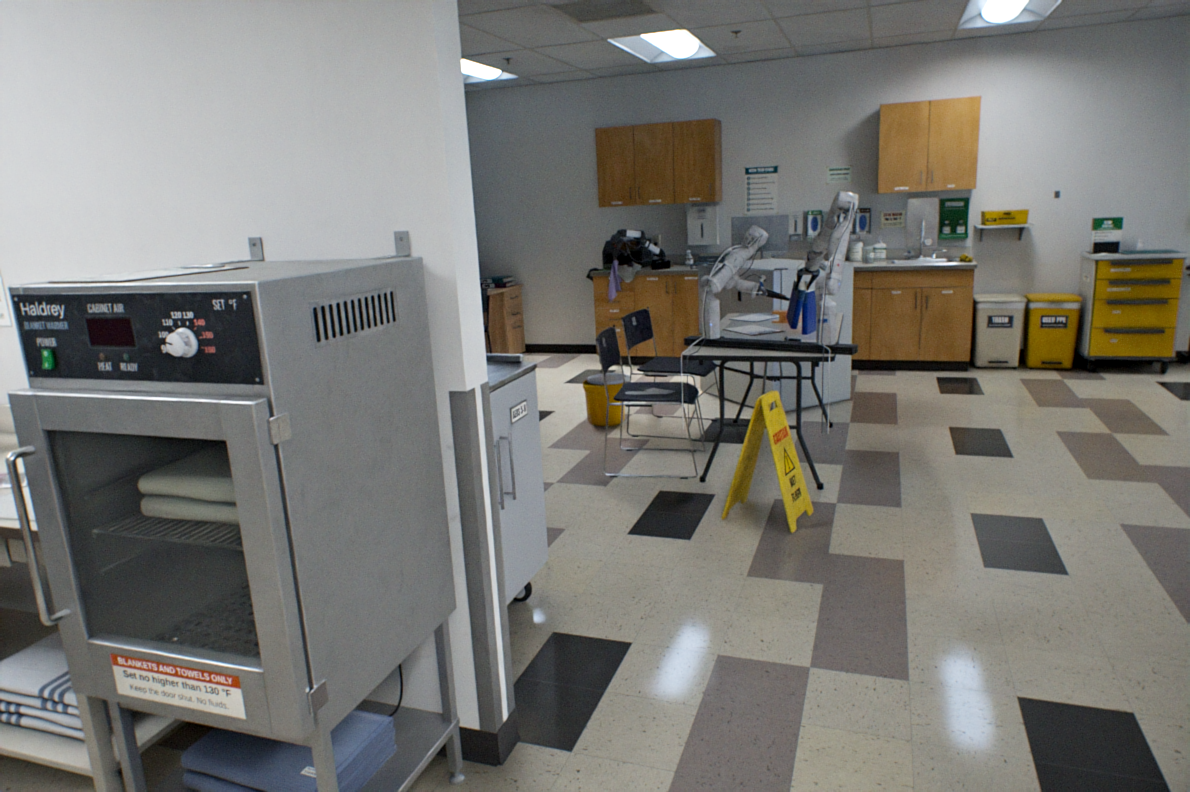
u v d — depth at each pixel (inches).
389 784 76.75
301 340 60.47
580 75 297.48
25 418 64.22
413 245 78.38
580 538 149.45
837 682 101.78
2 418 102.07
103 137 87.83
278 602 59.82
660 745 91.71
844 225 154.73
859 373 272.01
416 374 75.55
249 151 82.08
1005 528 144.53
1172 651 104.89
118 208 89.46
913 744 89.81
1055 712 94.03
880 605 120.03
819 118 282.87
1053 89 258.30
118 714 72.85
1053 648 106.85
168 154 85.50
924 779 84.44
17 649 98.85
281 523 59.28
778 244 297.31
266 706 62.84
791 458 152.23
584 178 315.72
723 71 289.70
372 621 70.15
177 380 60.21
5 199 94.74
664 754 90.19
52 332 63.34
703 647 111.20
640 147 292.81
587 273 324.42
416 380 75.58
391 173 77.36
